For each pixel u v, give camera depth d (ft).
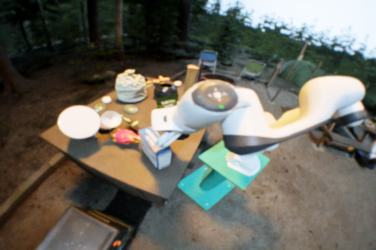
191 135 2.435
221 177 3.050
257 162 2.358
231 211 3.736
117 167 1.746
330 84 0.738
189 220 3.422
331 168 5.370
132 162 1.850
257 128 0.775
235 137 0.810
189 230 3.150
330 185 4.513
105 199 3.606
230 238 2.961
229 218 3.529
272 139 0.770
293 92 14.042
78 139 2.027
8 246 1.283
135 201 3.739
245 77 14.557
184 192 4.216
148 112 2.845
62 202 3.150
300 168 5.349
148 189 1.555
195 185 4.436
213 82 0.681
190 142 2.297
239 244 2.784
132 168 1.772
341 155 6.211
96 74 9.612
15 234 1.710
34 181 3.173
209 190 4.240
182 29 18.411
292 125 0.804
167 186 1.623
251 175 2.357
